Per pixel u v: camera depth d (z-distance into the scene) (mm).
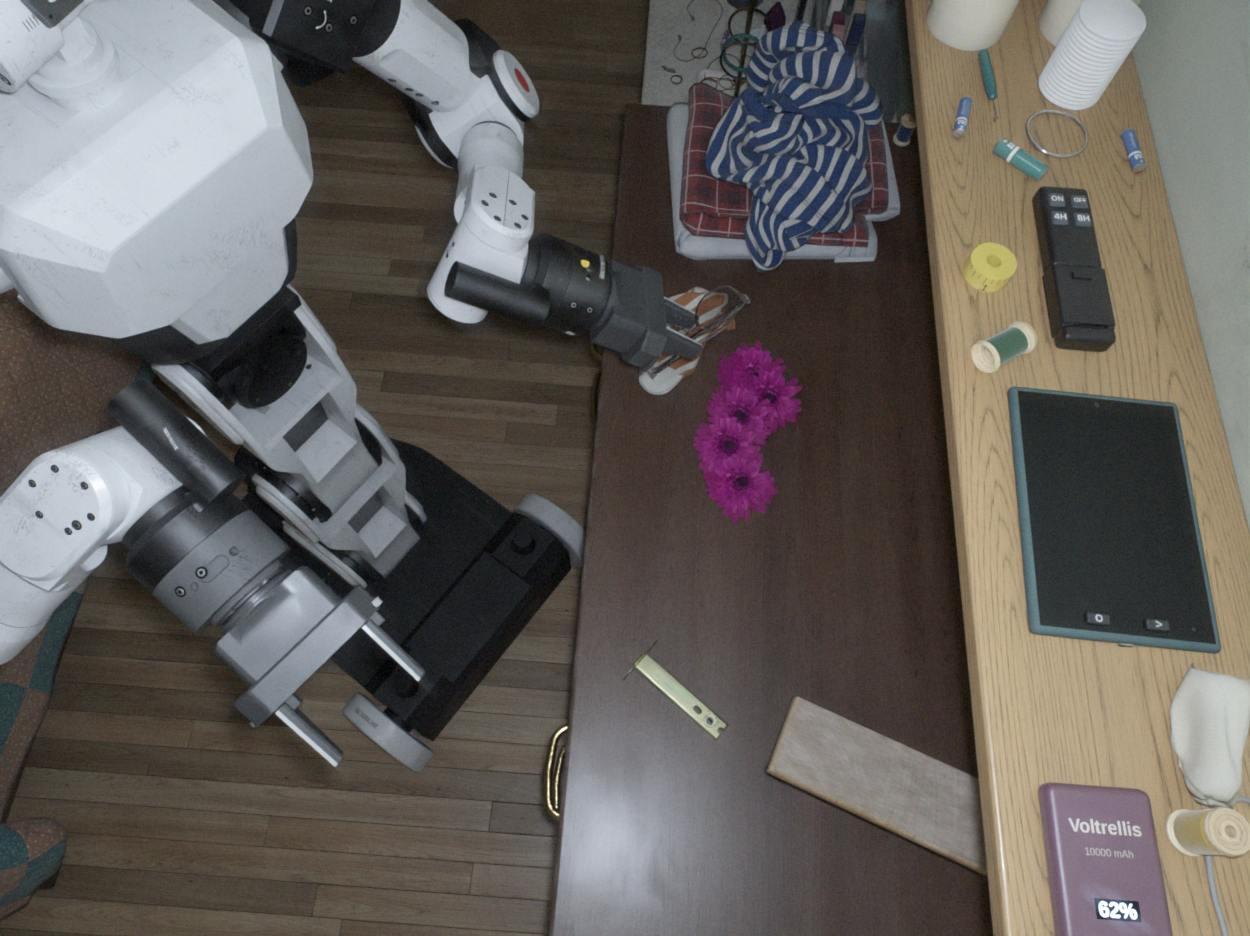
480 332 2192
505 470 2036
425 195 2369
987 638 578
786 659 1009
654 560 1055
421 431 2072
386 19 796
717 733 957
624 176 1304
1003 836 528
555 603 1908
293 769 1751
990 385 659
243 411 1113
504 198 814
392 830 1709
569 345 2184
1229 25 682
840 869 918
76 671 1818
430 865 1686
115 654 1835
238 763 1752
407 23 819
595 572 1046
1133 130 759
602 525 1071
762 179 1140
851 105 1123
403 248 2293
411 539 1647
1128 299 696
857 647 1017
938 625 1031
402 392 2114
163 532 583
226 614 607
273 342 964
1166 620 577
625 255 1243
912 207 1294
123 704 1794
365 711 1615
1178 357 674
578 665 1000
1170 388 663
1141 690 567
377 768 1756
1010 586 593
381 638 645
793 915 899
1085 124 774
